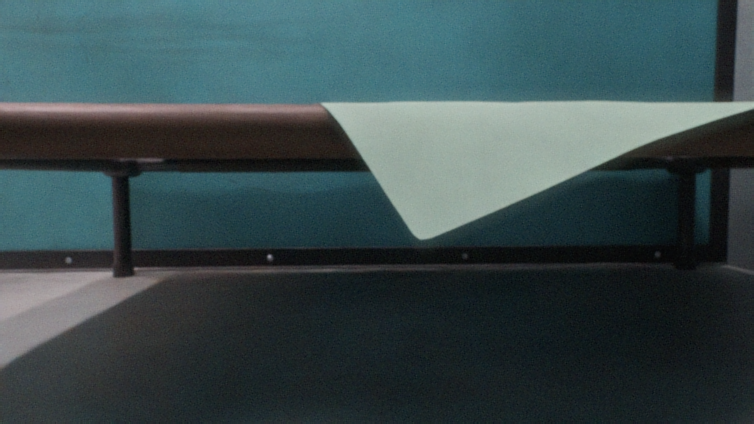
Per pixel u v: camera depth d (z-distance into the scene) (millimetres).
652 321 578
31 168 608
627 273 866
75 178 906
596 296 699
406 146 252
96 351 487
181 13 895
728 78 924
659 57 923
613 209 937
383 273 875
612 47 920
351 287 763
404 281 806
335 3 901
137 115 270
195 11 895
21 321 593
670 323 570
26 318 606
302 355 470
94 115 269
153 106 275
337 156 282
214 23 897
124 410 362
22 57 892
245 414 354
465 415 350
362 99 912
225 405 368
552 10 913
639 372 427
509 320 582
